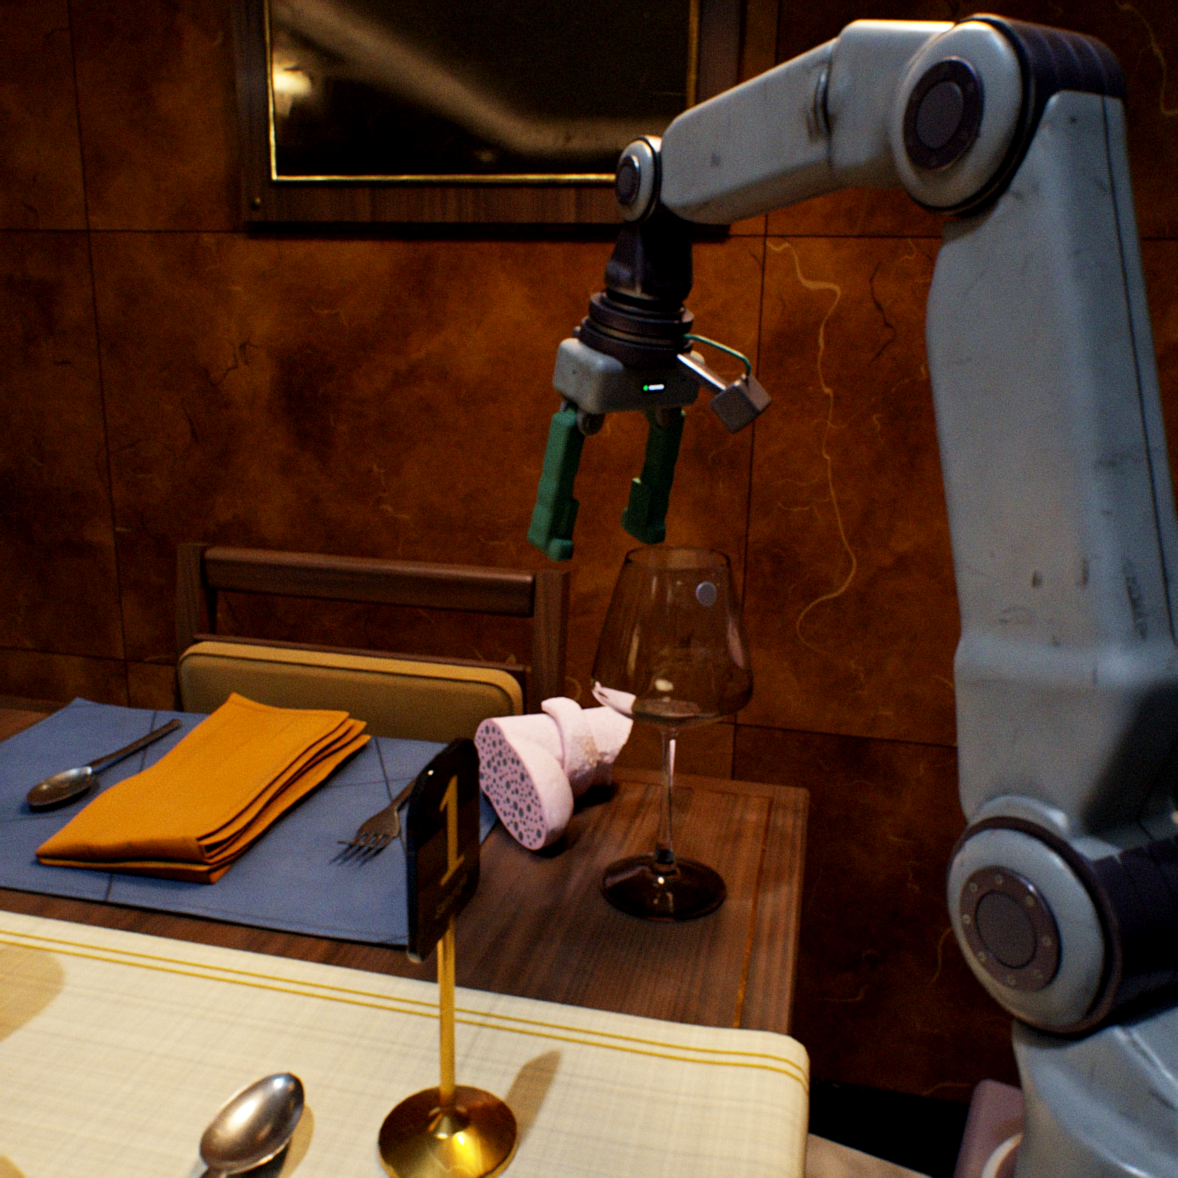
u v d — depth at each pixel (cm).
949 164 39.3
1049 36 38.1
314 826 78.6
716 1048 55.7
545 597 103.2
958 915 41.8
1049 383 37.6
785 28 119.8
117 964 61.8
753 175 51.7
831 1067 149.2
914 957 142.6
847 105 45.4
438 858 44.3
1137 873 37.7
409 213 132.3
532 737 80.0
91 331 148.5
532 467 138.7
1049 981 37.9
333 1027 56.9
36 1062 53.8
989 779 41.4
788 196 51.6
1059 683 38.0
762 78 50.8
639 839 78.2
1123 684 36.1
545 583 103.0
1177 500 122.1
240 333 143.5
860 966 144.7
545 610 103.3
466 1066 54.2
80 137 142.1
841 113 45.6
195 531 152.3
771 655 137.3
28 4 139.4
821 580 133.5
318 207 134.7
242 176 136.0
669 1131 50.2
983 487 40.6
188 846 69.6
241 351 144.1
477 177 128.7
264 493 148.3
